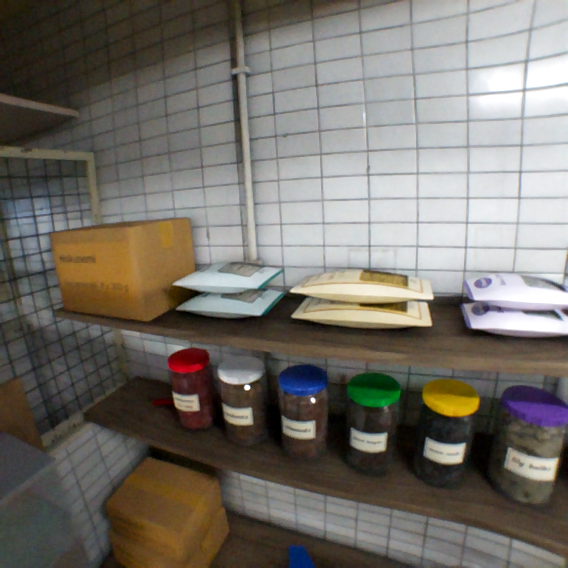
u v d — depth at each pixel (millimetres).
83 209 990
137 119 835
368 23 583
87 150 929
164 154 828
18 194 1118
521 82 516
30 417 684
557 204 540
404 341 507
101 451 924
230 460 677
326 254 735
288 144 706
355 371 776
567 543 449
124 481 921
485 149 566
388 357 479
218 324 634
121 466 998
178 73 759
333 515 918
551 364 393
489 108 545
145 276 657
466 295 642
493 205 584
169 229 723
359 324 551
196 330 610
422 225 645
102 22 805
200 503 848
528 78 511
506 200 573
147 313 664
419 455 583
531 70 507
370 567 851
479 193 589
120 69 819
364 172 663
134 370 1076
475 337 493
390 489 567
